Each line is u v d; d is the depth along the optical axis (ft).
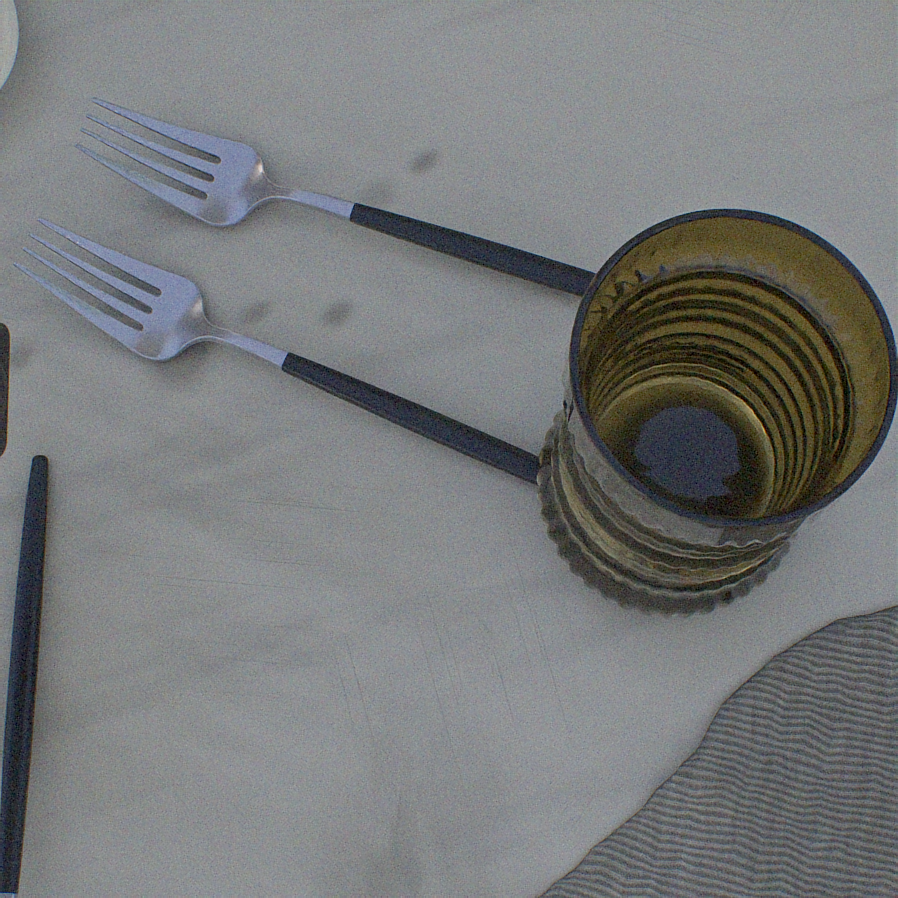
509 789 2.103
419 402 2.199
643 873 2.065
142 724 2.142
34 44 2.322
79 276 2.255
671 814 2.069
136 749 2.136
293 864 2.100
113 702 2.149
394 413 2.167
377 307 2.225
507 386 2.197
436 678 2.133
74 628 2.169
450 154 2.259
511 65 2.278
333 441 2.196
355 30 2.299
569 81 2.270
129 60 2.310
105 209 2.271
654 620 2.132
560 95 2.267
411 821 2.102
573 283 2.190
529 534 2.160
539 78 2.273
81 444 2.213
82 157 2.287
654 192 2.235
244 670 2.147
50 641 2.167
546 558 2.153
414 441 2.190
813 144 2.236
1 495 2.206
